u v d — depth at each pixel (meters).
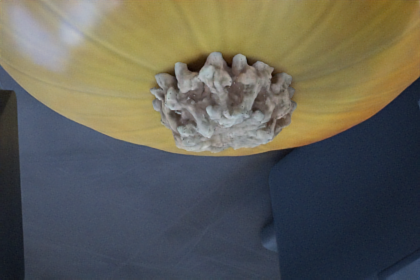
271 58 0.137
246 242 0.320
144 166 0.282
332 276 0.238
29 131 0.266
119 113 0.154
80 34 0.139
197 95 0.138
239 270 0.336
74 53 0.142
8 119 0.108
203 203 0.299
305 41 0.134
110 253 0.323
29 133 0.266
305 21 0.132
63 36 0.140
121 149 0.274
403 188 0.227
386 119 0.240
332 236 0.244
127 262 0.328
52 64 0.147
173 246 0.320
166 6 0.132
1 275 0.106
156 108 0.146
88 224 0.307
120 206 0.299
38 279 0.336
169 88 0.140
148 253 0.324
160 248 0.321
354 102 0.151
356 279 0.230
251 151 0.167
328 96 0.146
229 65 0.140
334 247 0.241
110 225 0.308
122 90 0.146
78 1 0.135
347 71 0.141
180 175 0.286
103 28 0.136
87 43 0.140
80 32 0.139
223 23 0.132
